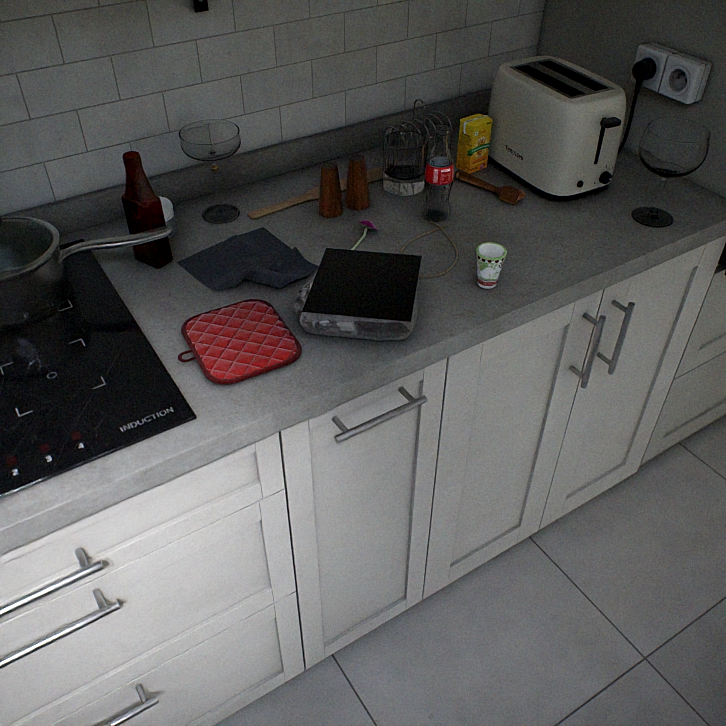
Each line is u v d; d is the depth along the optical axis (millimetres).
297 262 1229
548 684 1607
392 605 1569
